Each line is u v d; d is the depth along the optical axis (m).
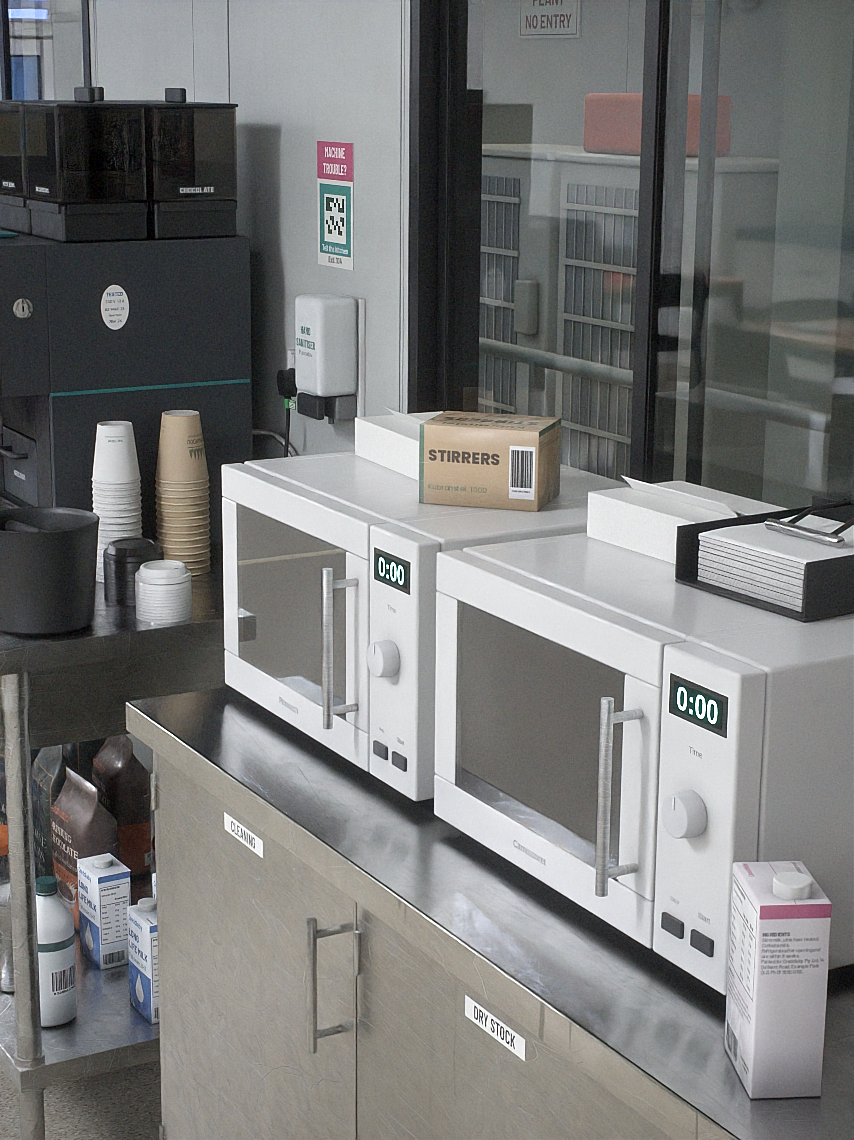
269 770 2.418
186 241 3.340
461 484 2.376
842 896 1.846
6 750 3.001
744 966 1.660
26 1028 3.102
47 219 3.297
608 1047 1.739
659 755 1.853
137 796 3.814
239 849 2.470
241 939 2.496
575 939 1.954
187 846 2.619
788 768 1.779
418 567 2.209
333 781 2.382
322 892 2.276
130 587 3.152
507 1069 1.953
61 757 3.684
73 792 3.614
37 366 3.258
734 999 1.695
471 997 2.000
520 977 1.871
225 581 2.667
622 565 2.105
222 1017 2.580
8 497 3.530
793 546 1.963
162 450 3.308
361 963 2.208
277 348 3.539
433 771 2.276
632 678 1.871
